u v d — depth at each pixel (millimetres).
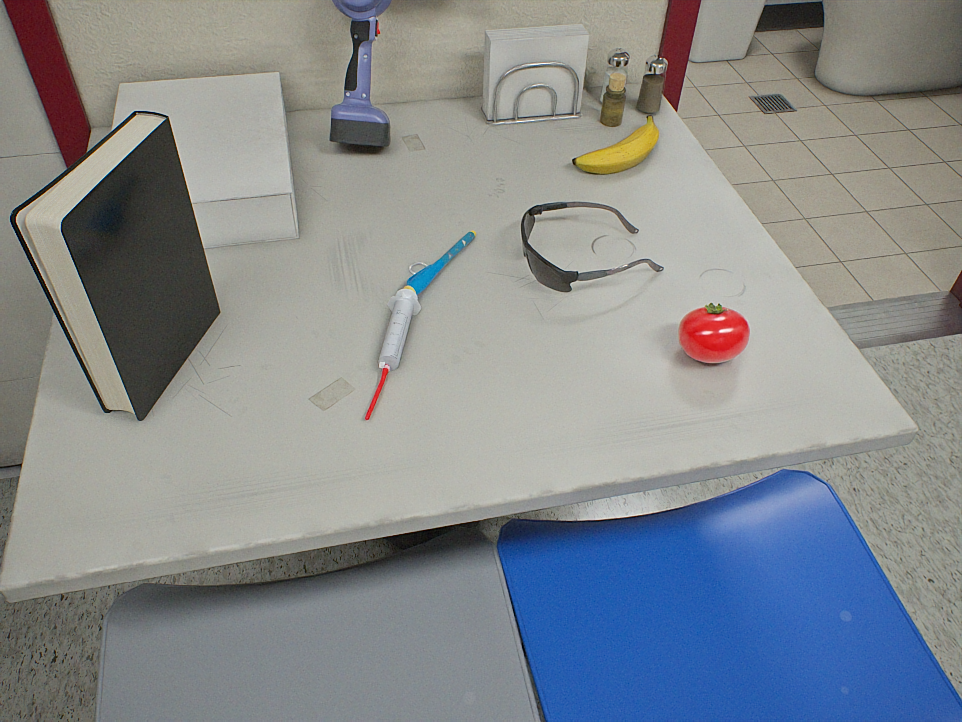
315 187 1111
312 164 1150
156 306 799
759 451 814
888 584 1010
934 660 945
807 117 2788
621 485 789
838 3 2699
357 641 962
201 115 1098
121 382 777
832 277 2185
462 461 794
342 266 995
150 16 1117
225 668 930
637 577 1031
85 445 793
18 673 1374
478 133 1224
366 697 919
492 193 1115
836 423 844
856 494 1689
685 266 1017
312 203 1085
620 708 912
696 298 975
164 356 831
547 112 1255
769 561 1049
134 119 759
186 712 891
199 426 814
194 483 766
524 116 1251
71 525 730
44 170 1236
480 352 899
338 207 1080
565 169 1162
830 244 2288
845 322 2052
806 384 881
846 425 842
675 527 1088
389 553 1557
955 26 2740
